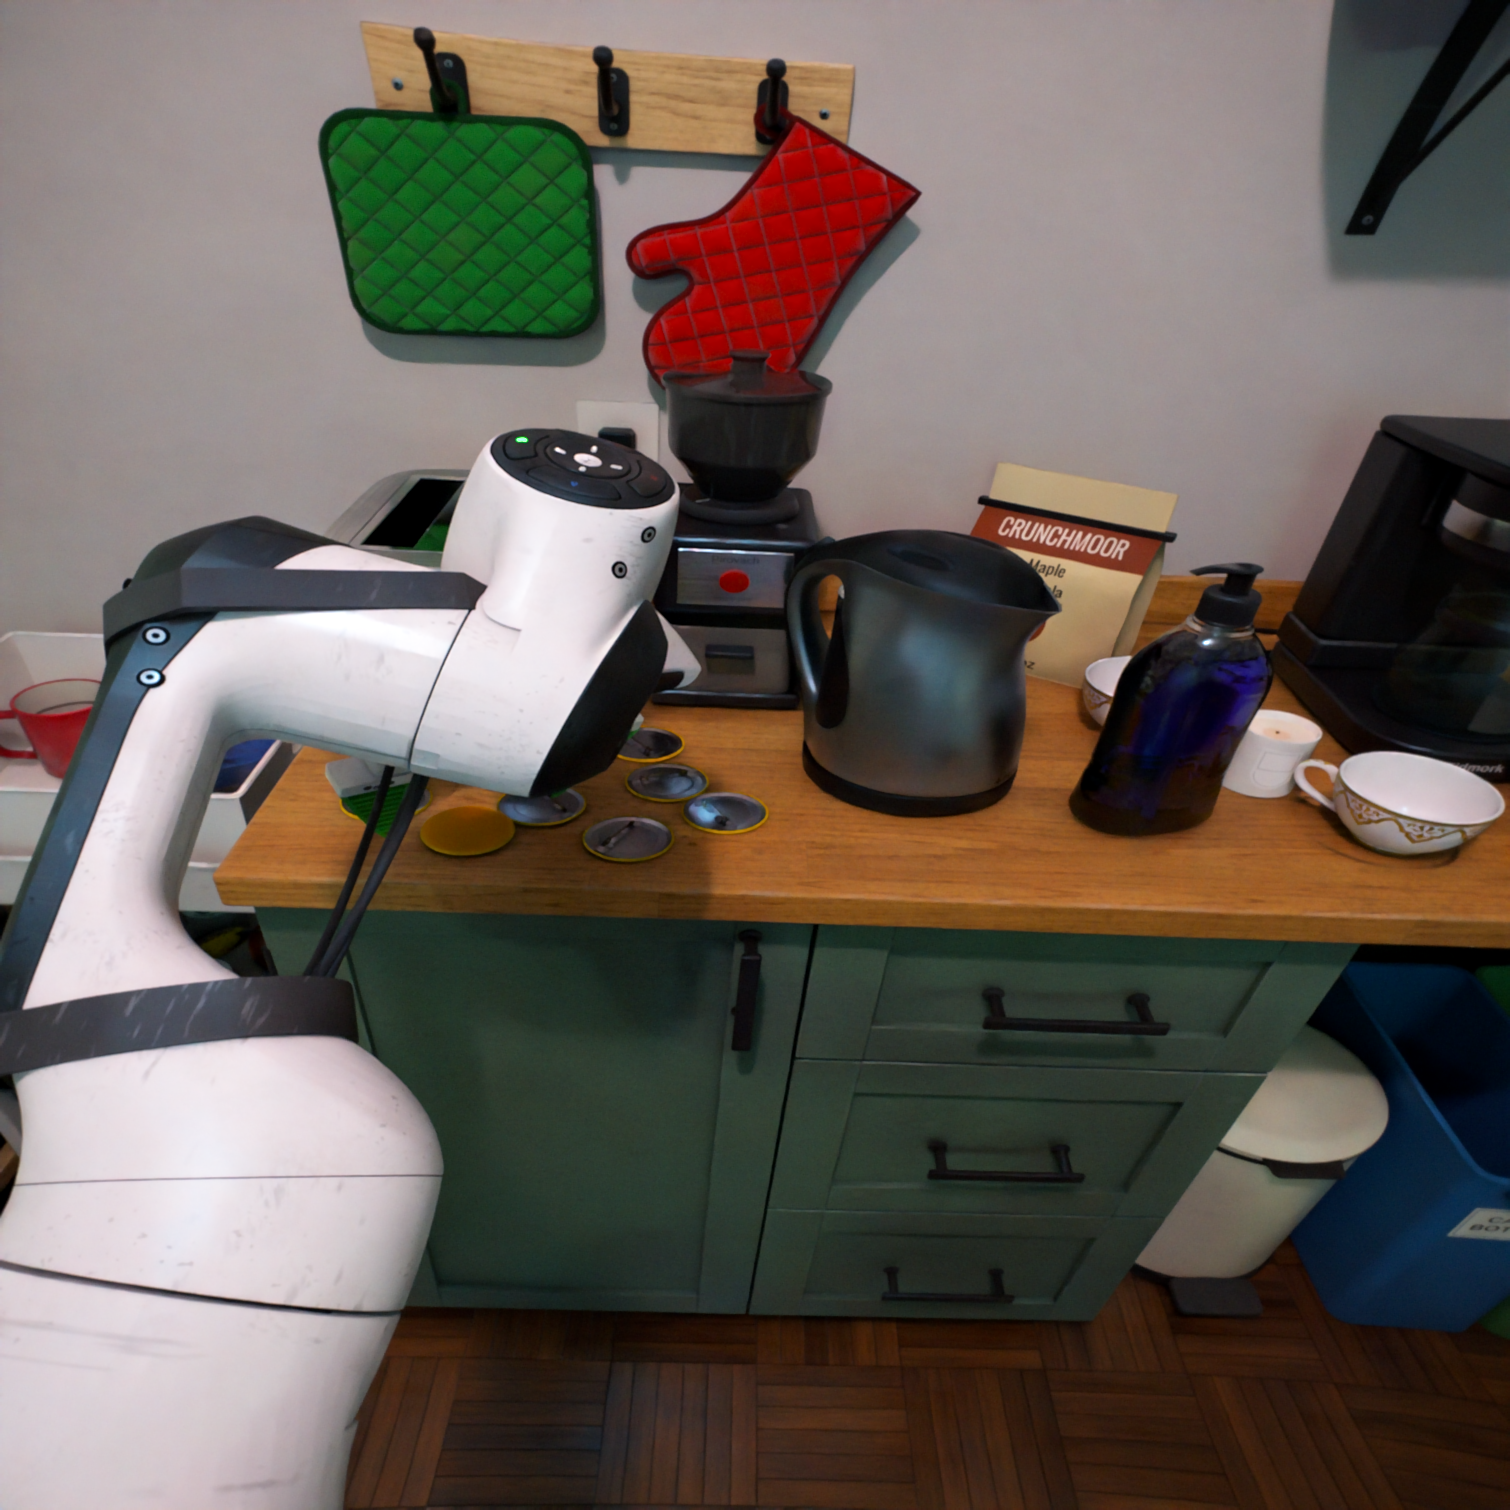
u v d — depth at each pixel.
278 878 0.700
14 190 0.891
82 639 1.094
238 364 0.979
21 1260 0.286
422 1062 0.893
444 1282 1.176
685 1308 1.201
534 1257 1.133
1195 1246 1.285
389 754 0.419
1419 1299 1.269
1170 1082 0.896
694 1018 0.852
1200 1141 0.958
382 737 0.409
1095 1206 1.040
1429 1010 1.408
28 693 1.051
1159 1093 0.907
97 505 1.073
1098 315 0.946
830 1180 1.007
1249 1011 0.830
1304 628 0.978
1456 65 0.836
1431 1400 1.262
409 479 0.871
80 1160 0.297
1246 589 0.670
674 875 0.719
